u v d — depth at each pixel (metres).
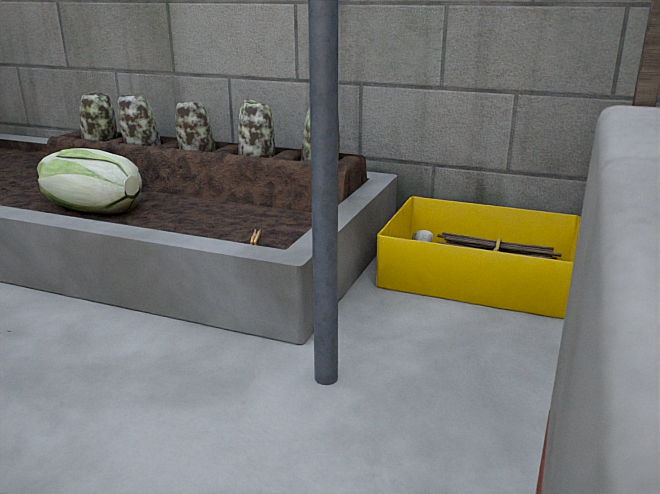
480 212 1.565
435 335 1.223
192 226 1.404
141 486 0.853
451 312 1.309
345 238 1.328
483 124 1.556
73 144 1.724
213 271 1.196
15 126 2.135
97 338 1.214
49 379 1.087
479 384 1.072
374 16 1.556
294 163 1.504
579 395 0.206
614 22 1.371
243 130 1.553
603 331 0.165
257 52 1.707
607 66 1.407
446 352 1.166
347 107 1.670
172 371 1.109
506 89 1.505
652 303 0.160
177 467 0.887
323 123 0.892
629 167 0.280
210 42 1.748
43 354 1.161
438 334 1.226
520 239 1.552
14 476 0.871
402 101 1.609
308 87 1.690
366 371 1.108
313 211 0.956
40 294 1.389
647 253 0.189
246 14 1.678
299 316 1.162
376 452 0.915
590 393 0.166
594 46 1.402
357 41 1.595
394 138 1.654
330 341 1.037
